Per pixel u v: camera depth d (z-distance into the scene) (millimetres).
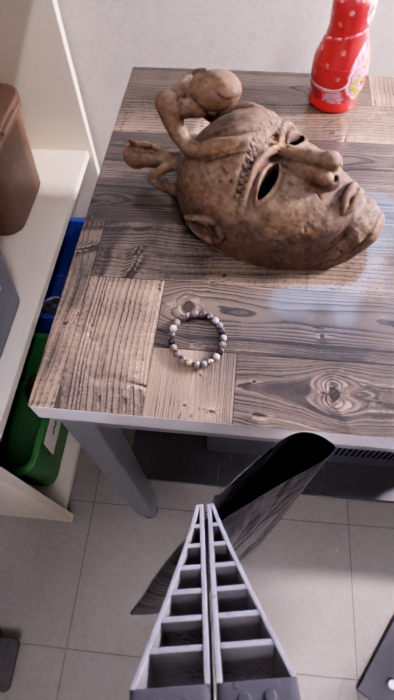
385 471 894
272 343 480
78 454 1128
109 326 495
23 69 889
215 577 213
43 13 796
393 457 842
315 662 935
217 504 296
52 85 913
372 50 835
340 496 873
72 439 1133
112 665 940
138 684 172
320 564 1026
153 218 572
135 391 456
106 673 933
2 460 1105
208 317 489
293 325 490
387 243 544
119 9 813
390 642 938
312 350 475
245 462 910
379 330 485
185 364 464
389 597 990
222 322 494
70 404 451
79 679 929
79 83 941
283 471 372
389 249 539
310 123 658
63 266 1348
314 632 961
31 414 1163
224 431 457
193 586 223
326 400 447
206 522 256
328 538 1052
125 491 826
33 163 937
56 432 1032
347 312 497
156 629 190
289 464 364
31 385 1088
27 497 835
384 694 894
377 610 978
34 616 986
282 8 789
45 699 913
